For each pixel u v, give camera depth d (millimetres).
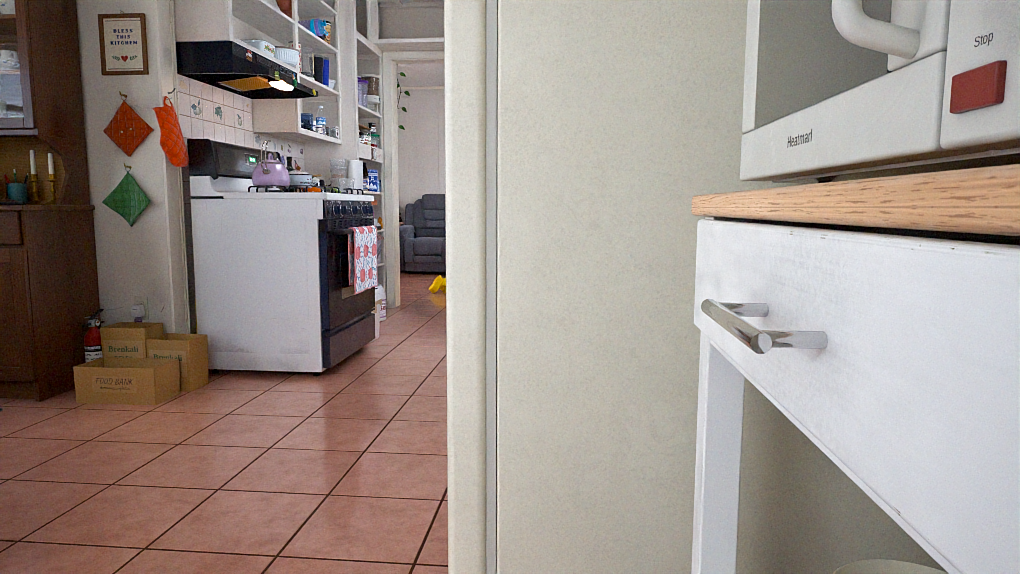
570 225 833
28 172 3122
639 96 807
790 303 374
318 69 4273
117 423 2545
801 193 371
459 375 870
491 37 826
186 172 3264
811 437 387
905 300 247
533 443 871
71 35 2978
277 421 2575
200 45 3144
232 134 3702
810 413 341
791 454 839
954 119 298
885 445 261
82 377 2787
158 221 3115
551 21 807
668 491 860
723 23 788
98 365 2932
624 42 802
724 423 677
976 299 204
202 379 3063
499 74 821
